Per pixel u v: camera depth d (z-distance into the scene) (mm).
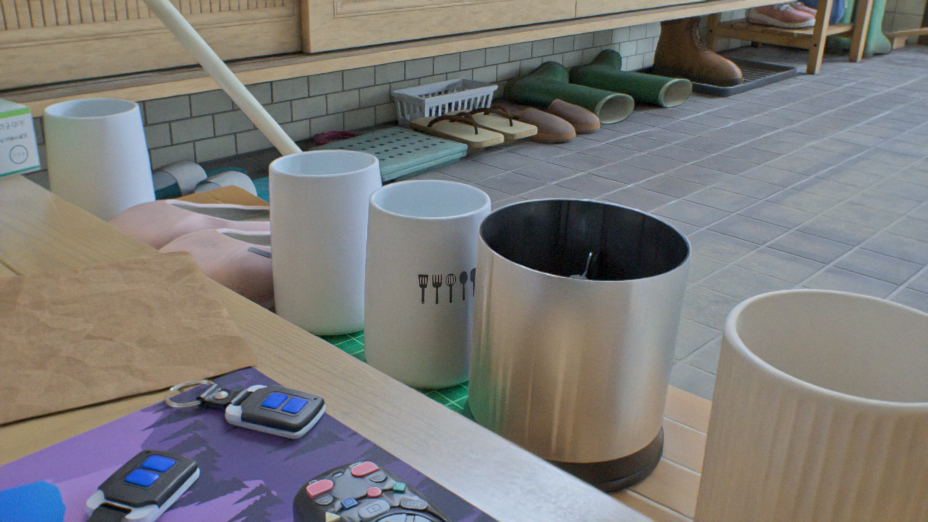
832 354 604
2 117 887
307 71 1436
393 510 390
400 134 1980
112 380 541
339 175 832
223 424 499
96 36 1212
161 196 1613
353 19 1488
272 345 592
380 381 552
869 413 462
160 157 1805
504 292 634
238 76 1346
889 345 583
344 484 405
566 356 626
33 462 462
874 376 595
